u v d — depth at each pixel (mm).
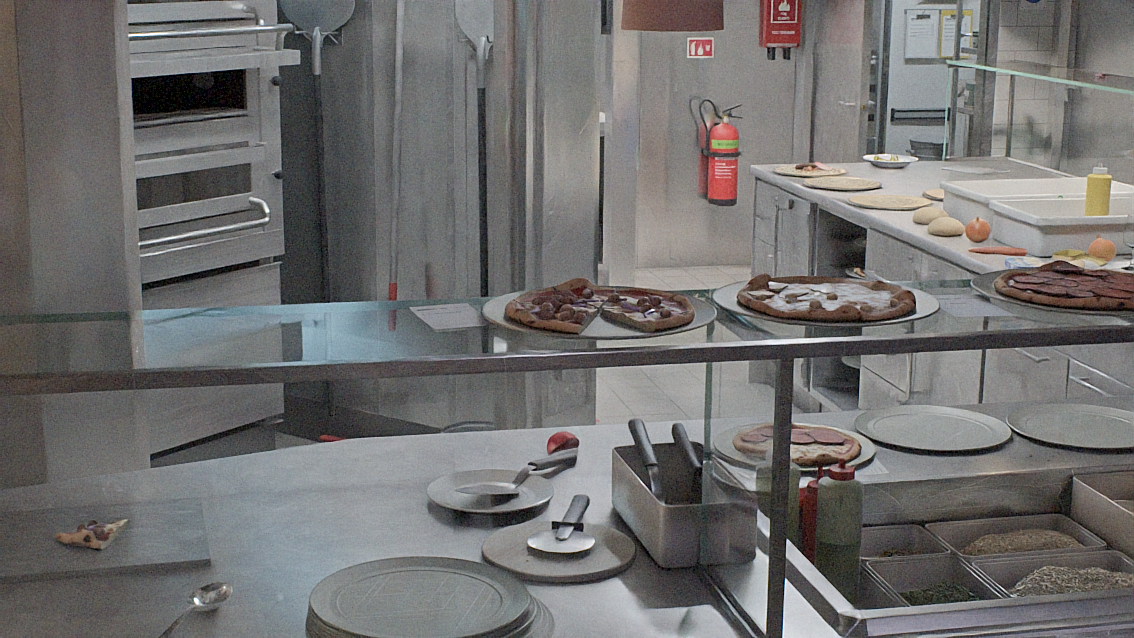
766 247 6628
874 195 5856
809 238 6156
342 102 5687
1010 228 4940
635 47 7896
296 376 1862
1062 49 7021
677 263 9345
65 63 3371
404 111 5533
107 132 3484
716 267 9354
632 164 8020
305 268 5934
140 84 5749
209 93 5557
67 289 3453
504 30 4867
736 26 9113
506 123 4887
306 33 5727
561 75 4933
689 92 9139
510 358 1911
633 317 2054
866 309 2095
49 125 3360
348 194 5748
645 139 9145
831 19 8779
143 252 5178
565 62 4940
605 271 8202
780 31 9111
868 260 5596
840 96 8550
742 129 9251
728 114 9122
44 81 3335
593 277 5246
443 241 5535
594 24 5039
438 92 5433
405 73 5500
